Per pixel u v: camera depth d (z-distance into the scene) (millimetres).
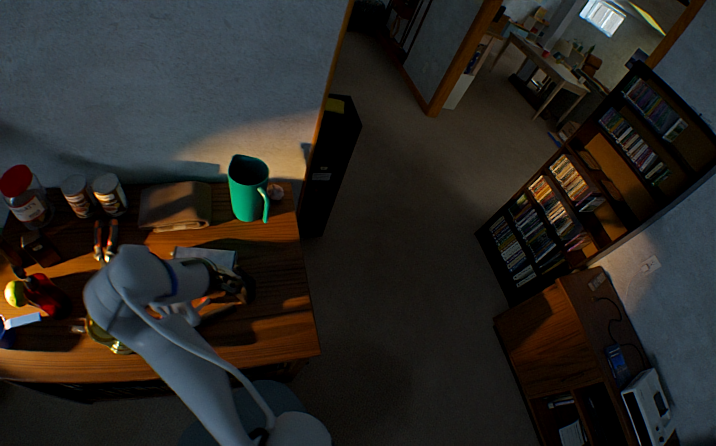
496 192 2657
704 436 852
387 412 1322
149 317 290
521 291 1911
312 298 1546
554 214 1638
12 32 366
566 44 4136
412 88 3259
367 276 1729
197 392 303
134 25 505
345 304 1586
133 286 291
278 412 944
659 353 1188
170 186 834
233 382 1158
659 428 881
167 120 725
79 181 668
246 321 732
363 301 1629
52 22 409
